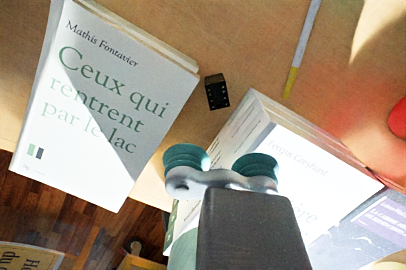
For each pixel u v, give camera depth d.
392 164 0.329
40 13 0.233
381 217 0.323
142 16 0.234
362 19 0.238
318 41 0.247
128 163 0.254
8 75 0.263
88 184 0.269
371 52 0.253
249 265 0.062
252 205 0.079
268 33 0.243
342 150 0.255
